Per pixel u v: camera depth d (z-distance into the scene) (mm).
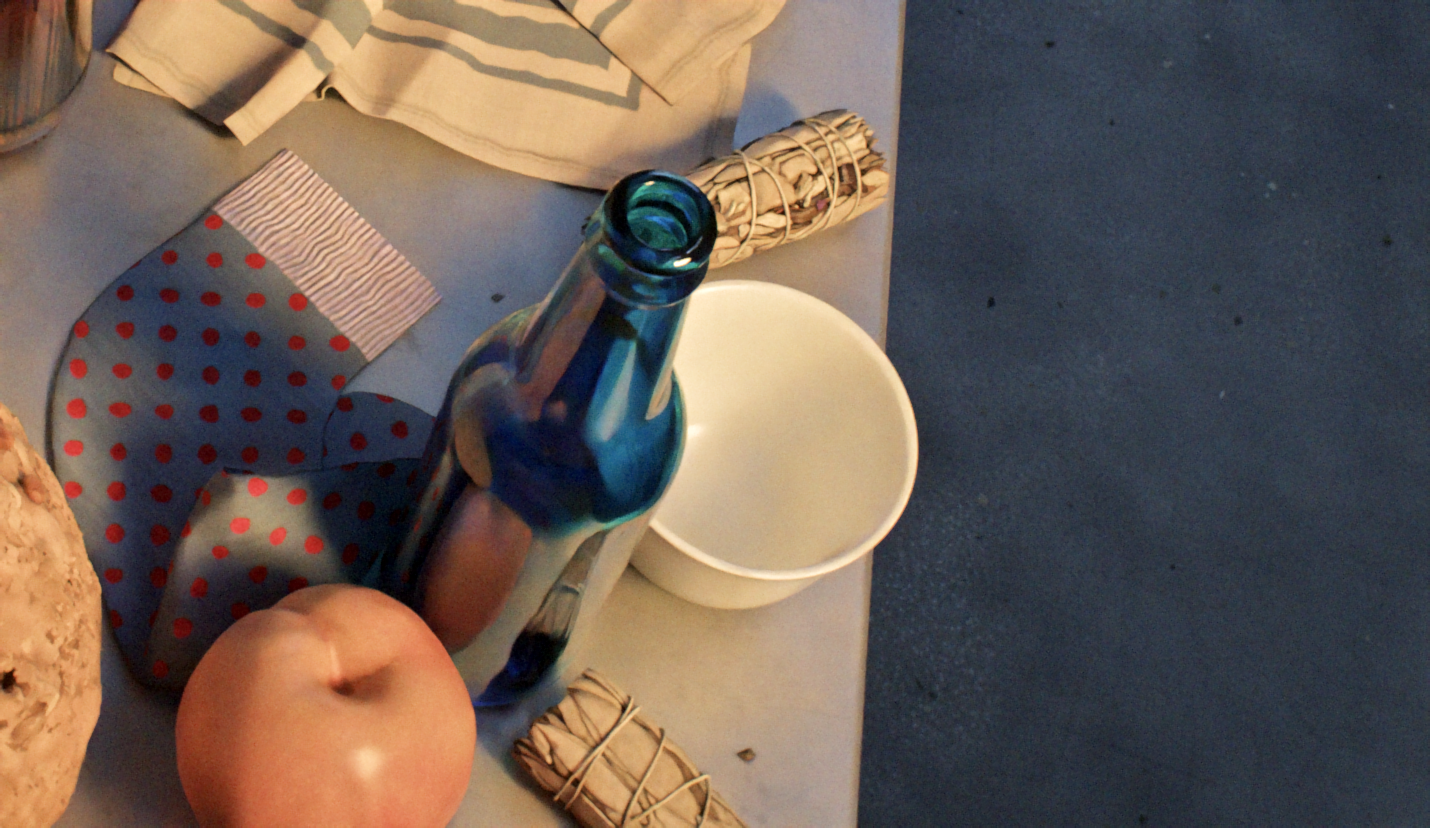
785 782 823
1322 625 1868
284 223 886
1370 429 1950
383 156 907
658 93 933
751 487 860
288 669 736
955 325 1937
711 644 841
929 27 2060
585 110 927
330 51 892
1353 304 1999
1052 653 1826
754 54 950
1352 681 1851
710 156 904
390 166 905
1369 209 2042
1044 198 2002
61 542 762
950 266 1961
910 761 1773
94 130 894
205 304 868
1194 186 2028
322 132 908
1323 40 2113
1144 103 2057
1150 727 1811
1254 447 1927
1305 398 1954
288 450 845
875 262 917
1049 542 1866
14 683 731
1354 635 1868
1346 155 2063
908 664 1806
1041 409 1915
